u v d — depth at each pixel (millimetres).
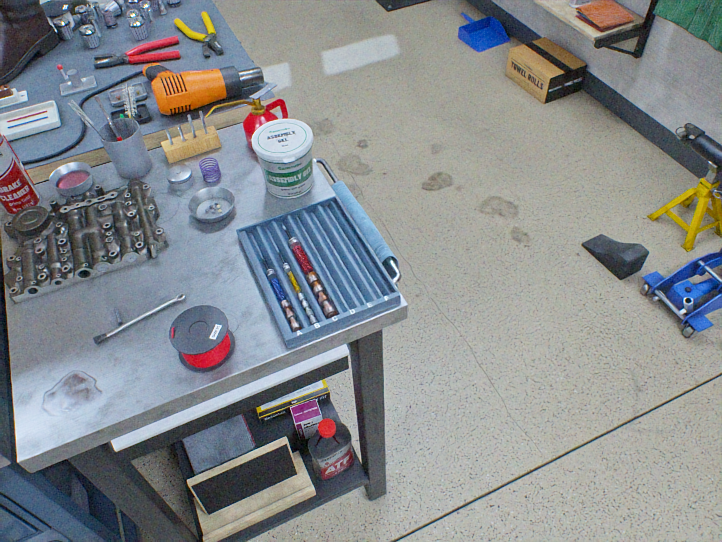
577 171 2438
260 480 1412
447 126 2679
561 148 2540
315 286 917
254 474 1386
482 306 2013
